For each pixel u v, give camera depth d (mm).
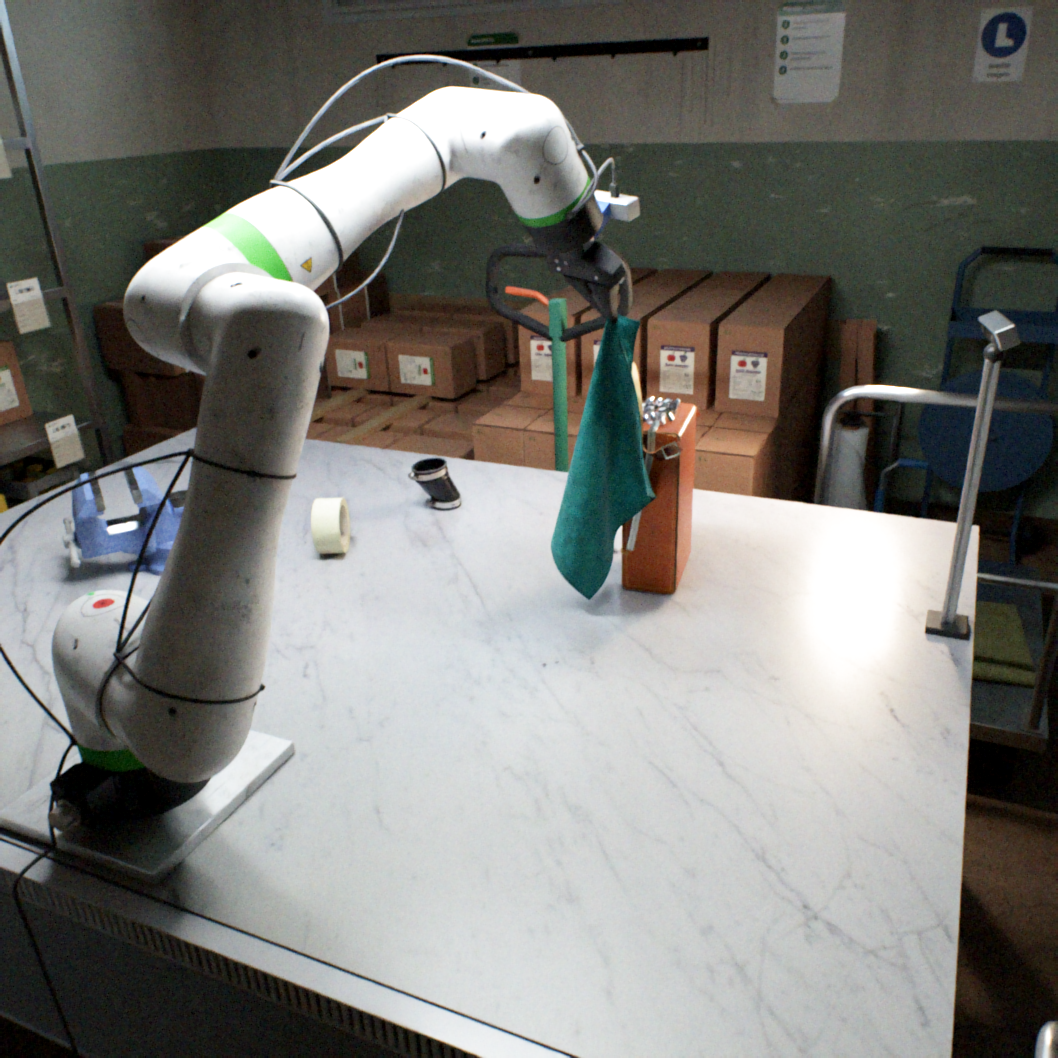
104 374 3713
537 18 3314
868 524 1813
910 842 1055
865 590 1580
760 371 2627
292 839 1094
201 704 917
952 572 1414
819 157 3125
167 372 3457
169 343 954
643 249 3497
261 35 3778
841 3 2919
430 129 1145
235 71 3893
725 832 1080
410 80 3599
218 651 912
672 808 1119
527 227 1210
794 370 2804
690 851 1055
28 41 3217
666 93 3240
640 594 1593
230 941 967
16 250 3296
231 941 967
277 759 1205
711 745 1223
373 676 1395
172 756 922
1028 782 2213
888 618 1495
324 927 976
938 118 2939
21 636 1535
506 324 3615
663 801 1130
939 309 3164
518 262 3724
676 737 1241
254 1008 1471
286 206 1048
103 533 1664
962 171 2971
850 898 986
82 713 1054
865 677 1350
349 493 2042
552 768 1192
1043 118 2826
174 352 961
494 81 3467
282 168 1088
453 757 1219
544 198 1149
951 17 2817
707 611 1534
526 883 1021
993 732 2125
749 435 2539
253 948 959
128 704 938
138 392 3580
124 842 1073
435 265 3881
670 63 3195
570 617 1532
